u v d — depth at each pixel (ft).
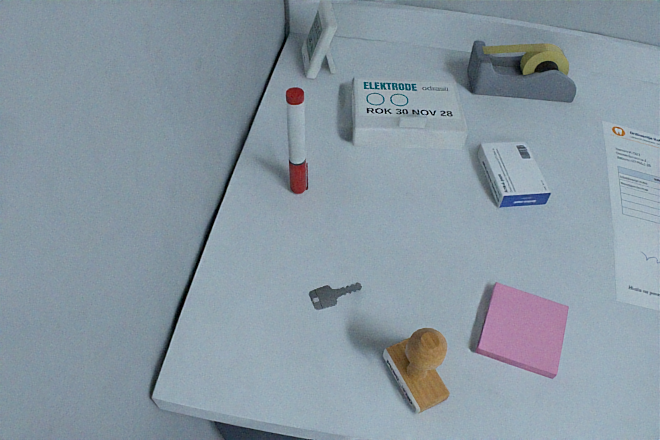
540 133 2.115
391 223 1.802
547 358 1.427
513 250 1.723
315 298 1.611
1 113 0.723
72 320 1.006
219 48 1.692
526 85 2.203
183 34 1.378
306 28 2.575
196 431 1.986
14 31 0.717
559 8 2.276
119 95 1.088
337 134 2.099
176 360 1.471
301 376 1.443
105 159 1.070
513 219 1.811
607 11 2.224
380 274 1.667
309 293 1.614
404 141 2.017
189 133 1.544
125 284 1.241
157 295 1.455
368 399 1.397
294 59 2.450
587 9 2.243
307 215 1.827
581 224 1.794
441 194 1.889
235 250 1.730
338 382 1.431
